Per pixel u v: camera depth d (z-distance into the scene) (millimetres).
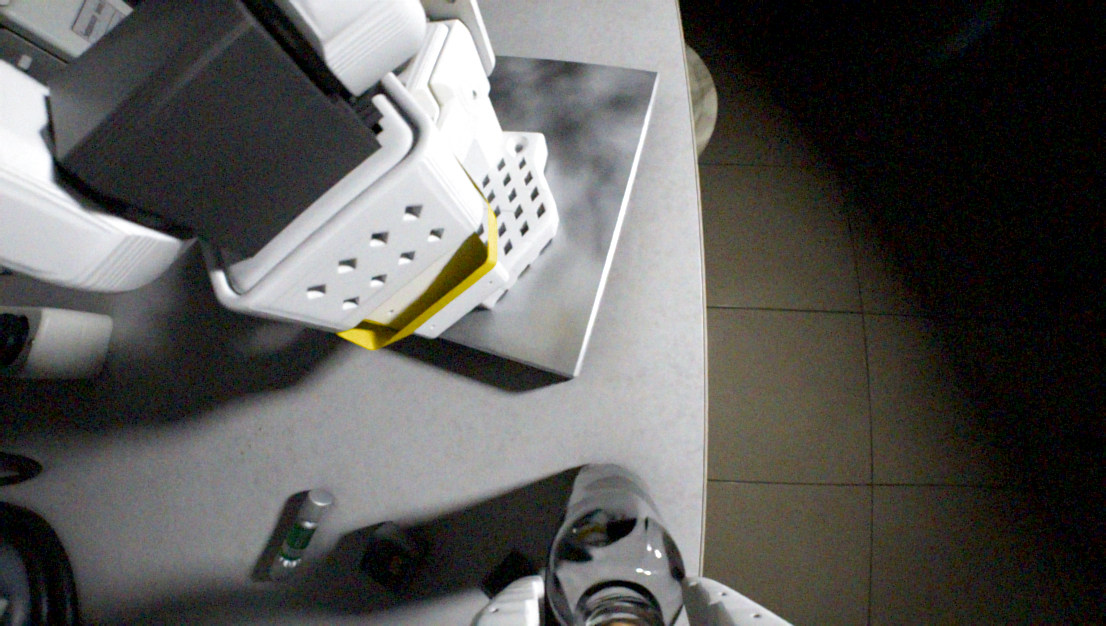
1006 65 861
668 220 168
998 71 862
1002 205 788
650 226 169
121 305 229
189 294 215
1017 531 647
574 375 143
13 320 187
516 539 151
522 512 153
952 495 688
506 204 146
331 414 178
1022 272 748
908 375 762
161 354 210
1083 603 608
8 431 228
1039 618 613
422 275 86
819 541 729
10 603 175
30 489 211
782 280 865
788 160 924
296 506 171
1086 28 845
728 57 1026
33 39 178
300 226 54
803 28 916
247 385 191
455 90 108
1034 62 849
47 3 179
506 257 141
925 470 712
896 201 847
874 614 670
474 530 155
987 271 766
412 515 161
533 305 152
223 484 182
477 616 61
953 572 655
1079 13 858
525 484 155
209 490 183
